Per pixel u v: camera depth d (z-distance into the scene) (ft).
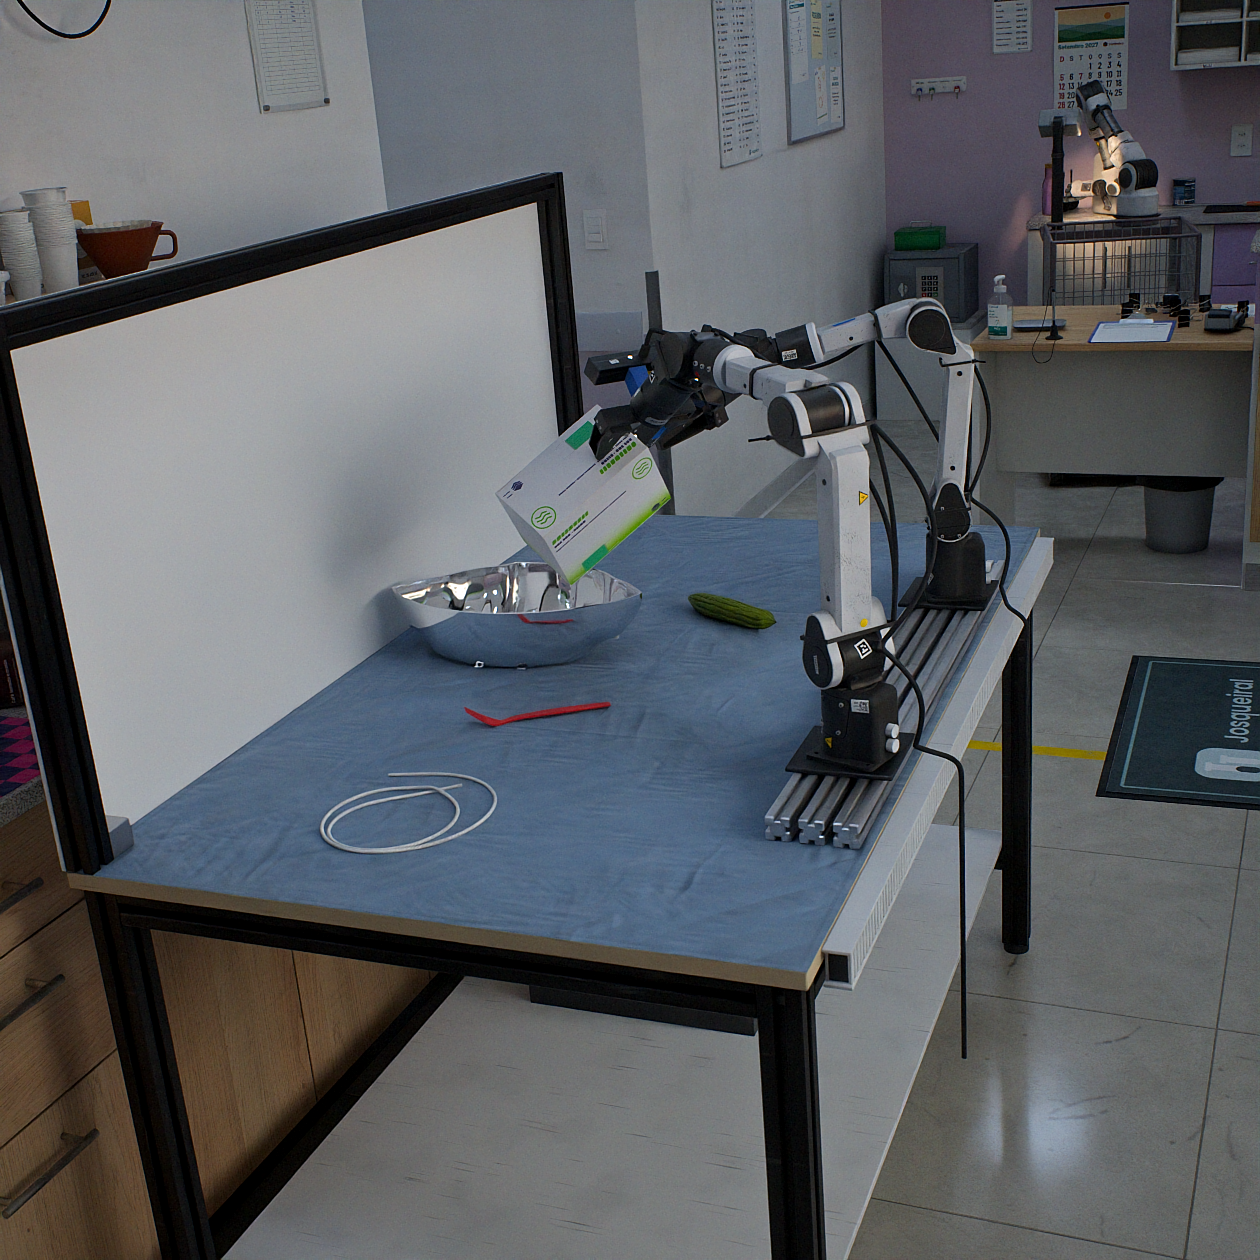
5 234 7.738
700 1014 8.451
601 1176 7.444
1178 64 21.628
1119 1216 8.065
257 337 7.310
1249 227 21.426
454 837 6.356
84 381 6.288
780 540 9.698
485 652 7.988
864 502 6.181
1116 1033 9.488
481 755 7.088
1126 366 16.752
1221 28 22.001
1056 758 12.991
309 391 7.717
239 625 7.308
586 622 7.890
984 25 23.132
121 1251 7.448
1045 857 11.503
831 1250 6.884
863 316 7.823
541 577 8.588
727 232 18.344
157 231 8.498
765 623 8.212
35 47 8.590
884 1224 8.139
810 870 5.905
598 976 5.664
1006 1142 8.654
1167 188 22.956
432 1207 7.334
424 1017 10.199
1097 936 10.484
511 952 5.727
